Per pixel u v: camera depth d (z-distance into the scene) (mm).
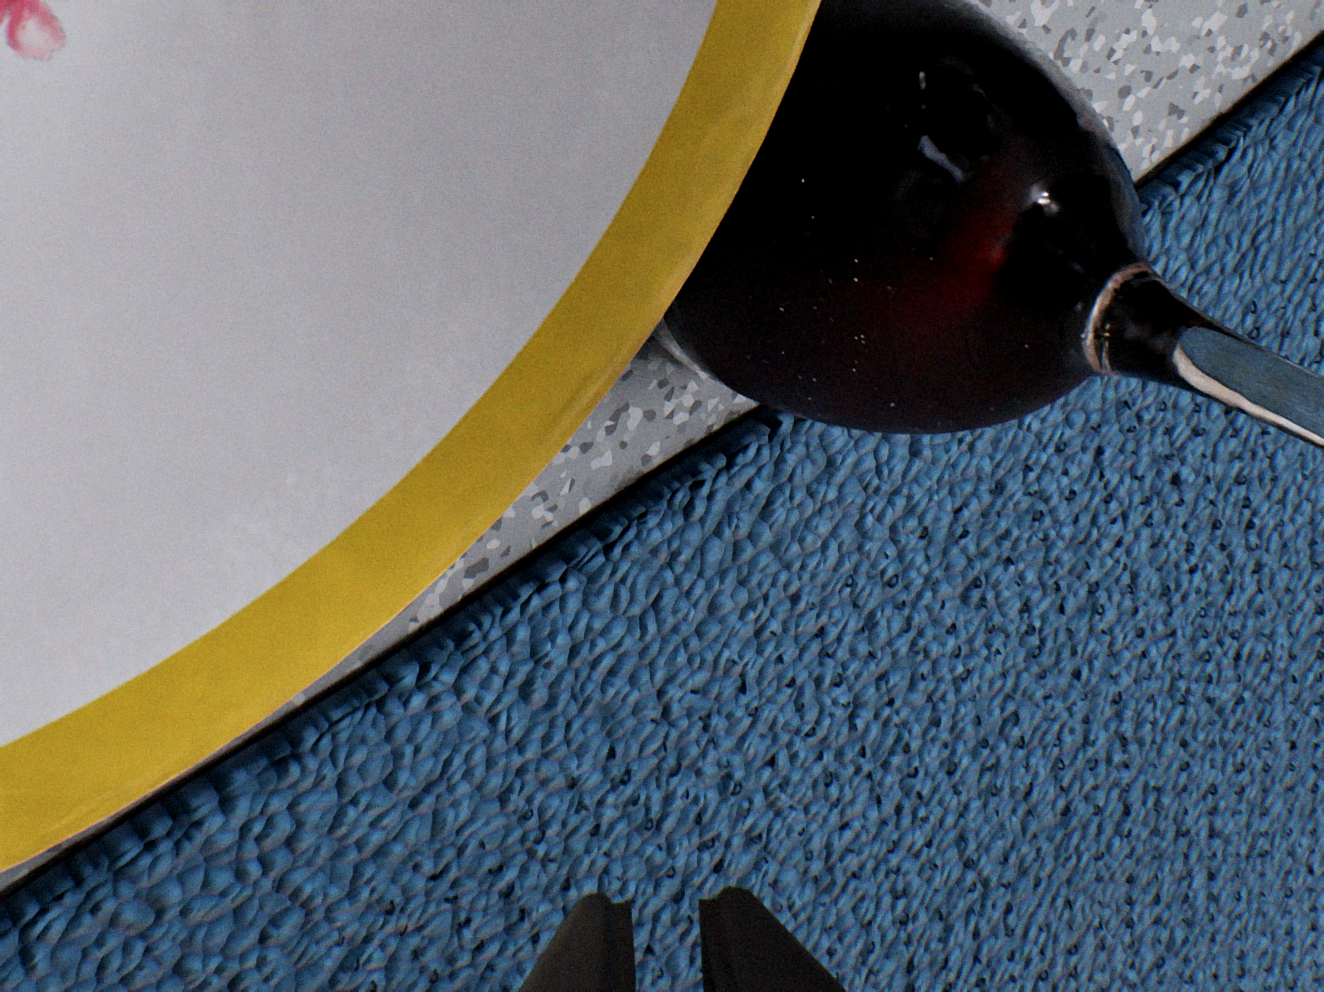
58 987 272
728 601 324
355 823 293
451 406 222
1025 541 368
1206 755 433
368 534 218
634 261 225
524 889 322
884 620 352
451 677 294
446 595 295
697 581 318
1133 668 404
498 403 223
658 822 335
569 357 224
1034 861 407
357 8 228
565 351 224
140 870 273
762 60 224
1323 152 376
